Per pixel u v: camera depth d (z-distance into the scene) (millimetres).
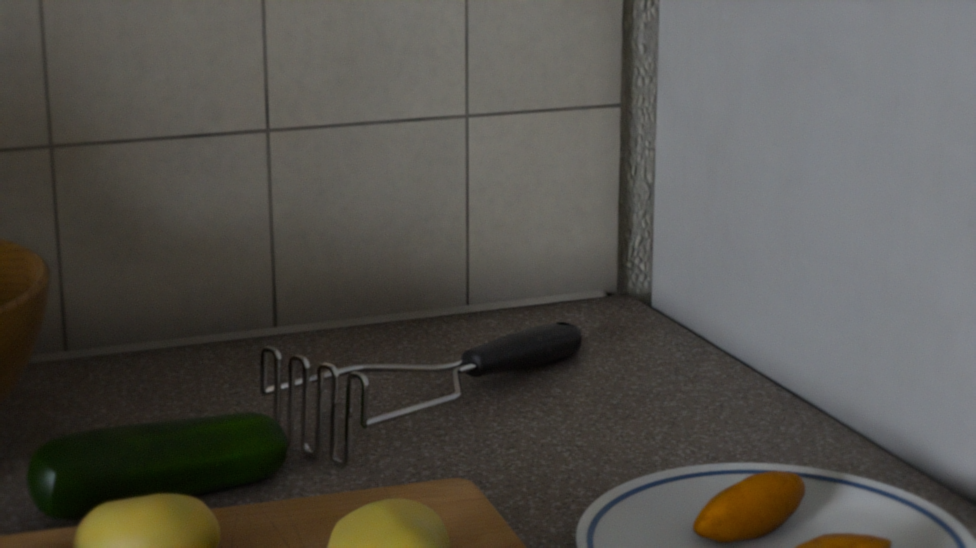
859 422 1025
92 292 1156
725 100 1142
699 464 974
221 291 1190
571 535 881
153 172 1150
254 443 927
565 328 1152
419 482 894
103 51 1117
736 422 1040
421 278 1245
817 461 978
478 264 1259
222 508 861
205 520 772
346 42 1177
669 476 909
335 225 1209
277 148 1178
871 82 976
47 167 1123
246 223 1184
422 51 1199
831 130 1022
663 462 977
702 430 1027
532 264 1276
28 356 929
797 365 1087
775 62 1075
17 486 943
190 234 1171
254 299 1201
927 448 960
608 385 1105
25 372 1131
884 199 976
